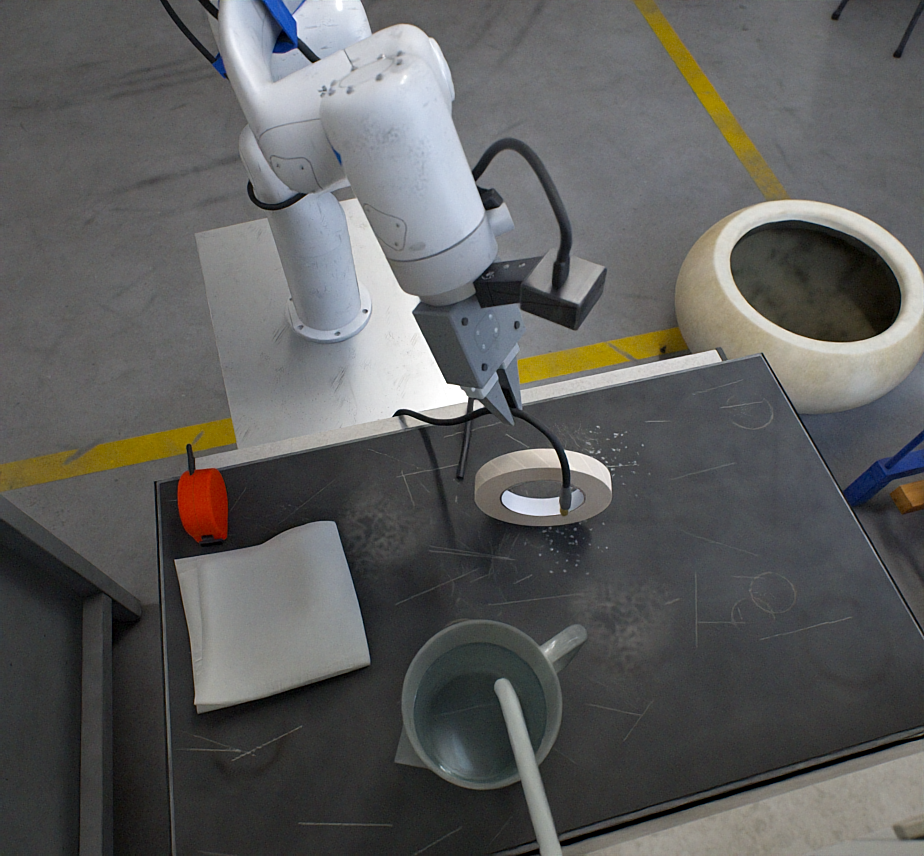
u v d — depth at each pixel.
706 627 0.660
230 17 0.463
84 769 1.151
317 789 0.589
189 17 2.558
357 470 0.739
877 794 0.432
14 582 1.118
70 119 2.265
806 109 2.329
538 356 1.811
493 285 0.469
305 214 0.815
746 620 0.664
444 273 0.459
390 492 0.727
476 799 0.587
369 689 0.629
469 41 2.502
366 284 1.056
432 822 0.578
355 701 0.624
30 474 1.628
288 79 0.465
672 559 0.694
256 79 0.464
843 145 2.240
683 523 0.713
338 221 0.862
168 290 1.910
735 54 2.479
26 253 1.973
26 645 1.113
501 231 0.480
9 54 2.435
